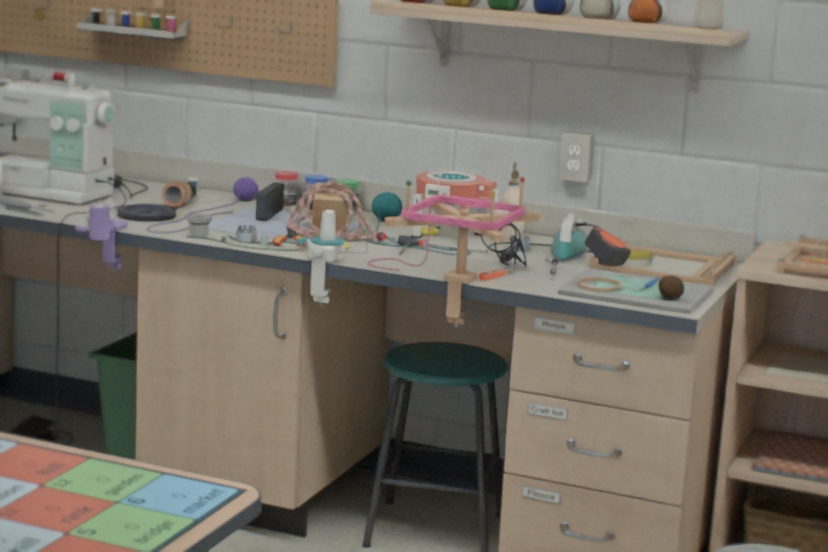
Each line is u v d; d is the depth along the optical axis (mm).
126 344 4616
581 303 3668
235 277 4020
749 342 3940
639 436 3707
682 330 3592
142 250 4106
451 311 3783
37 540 2619
